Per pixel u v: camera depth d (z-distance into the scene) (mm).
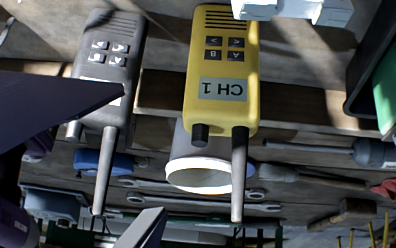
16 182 571
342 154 730
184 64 423
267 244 4894
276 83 437
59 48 411
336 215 1045
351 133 424
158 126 686
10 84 87
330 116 422
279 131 668
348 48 375
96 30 336
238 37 318
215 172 672
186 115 289
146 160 826
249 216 1149
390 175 813
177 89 424
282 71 420
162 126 684
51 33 389
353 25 345
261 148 731
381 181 847
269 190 934
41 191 1066
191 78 302
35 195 1059
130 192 1024
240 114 285
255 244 4886
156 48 403
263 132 675
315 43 374
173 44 395
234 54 307
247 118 285
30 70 423
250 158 771
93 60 320
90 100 120
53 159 875
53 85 103
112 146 304
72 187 1049
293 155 749
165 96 419
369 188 890
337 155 736
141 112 419
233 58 306
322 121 418
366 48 337
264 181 883
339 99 434
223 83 297
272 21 354
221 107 287
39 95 97
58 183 1032
